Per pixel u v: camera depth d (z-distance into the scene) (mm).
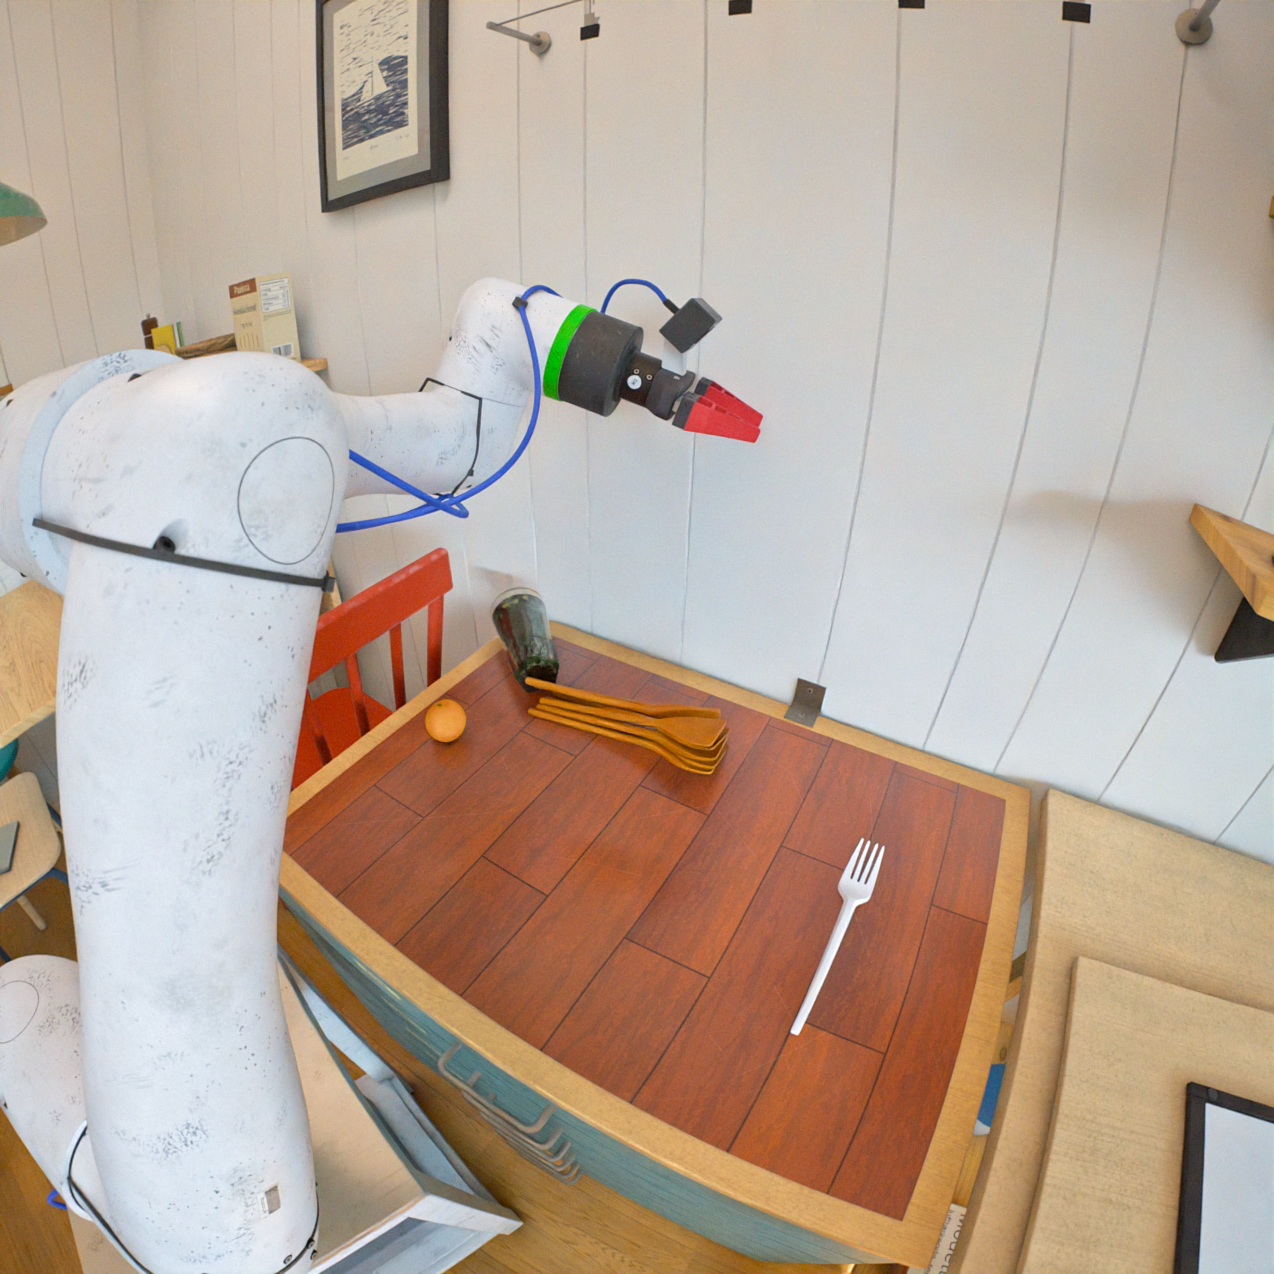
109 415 151
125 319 1148
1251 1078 275
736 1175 338
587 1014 455
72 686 147
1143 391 403
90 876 152
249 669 177
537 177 607
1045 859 542
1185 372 369
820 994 464
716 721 684
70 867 157
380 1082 818
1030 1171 287
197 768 165
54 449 163
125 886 154
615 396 573
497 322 532
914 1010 440
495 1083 540
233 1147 171
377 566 1186
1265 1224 179
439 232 716
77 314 1023
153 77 823
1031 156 353
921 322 495
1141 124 281
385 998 604
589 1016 454
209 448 153
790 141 459
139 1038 156
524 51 514
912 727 721
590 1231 722
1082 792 620
